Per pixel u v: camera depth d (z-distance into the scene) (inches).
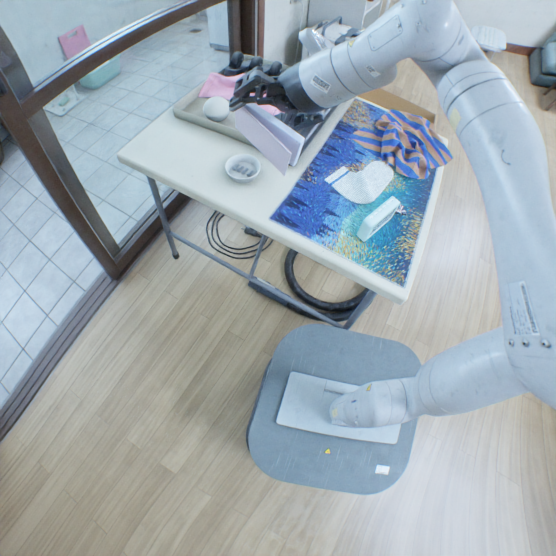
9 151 71.49
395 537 30.87
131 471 36.08
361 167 31.10
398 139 32.19
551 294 6.25
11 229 57.77
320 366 33.31
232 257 53.59
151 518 32.59
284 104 17.16
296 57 64.67
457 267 51.82
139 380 43.46
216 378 43.80
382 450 27.78
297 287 49.37
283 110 18.38
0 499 33.25
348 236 26.92
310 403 30.89
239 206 28.70
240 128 22.17
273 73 35.61
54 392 41.58
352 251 26.17
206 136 33.62
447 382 12.06
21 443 36.80
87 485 34.44
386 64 11.12
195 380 43.64
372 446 28.16
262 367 44.55
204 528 32.08
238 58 36.93
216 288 51.03
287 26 56.52
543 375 6.54
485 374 10.60
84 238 40.47
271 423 30.26
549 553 30.69
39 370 42.96
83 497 33.55
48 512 32.51
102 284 51.10
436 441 36.68
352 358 33.59
